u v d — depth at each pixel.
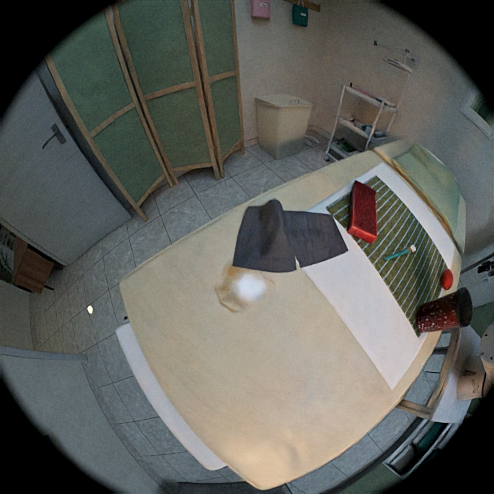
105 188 0.915
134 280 0.345
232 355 0.278
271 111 1.088
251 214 0.396
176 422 0.246
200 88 0.676
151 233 1.219
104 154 0.667
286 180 1.388
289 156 1.544
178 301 0.325
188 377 0.256
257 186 1.364
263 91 1.133
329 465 0.378
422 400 0.460
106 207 1.036
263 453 0.167
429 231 0.369
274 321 0.304
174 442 0.530
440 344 0.649
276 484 0.108
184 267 0.357
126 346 0.334
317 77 1.133
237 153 1.584
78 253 1.114
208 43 0.446
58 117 0.312
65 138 0.440
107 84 0.395
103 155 0.664
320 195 0.428
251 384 0.251
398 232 0.366
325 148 1.633
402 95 0.608
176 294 0.332
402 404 0.267
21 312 0.619
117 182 0.855
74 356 0.630
